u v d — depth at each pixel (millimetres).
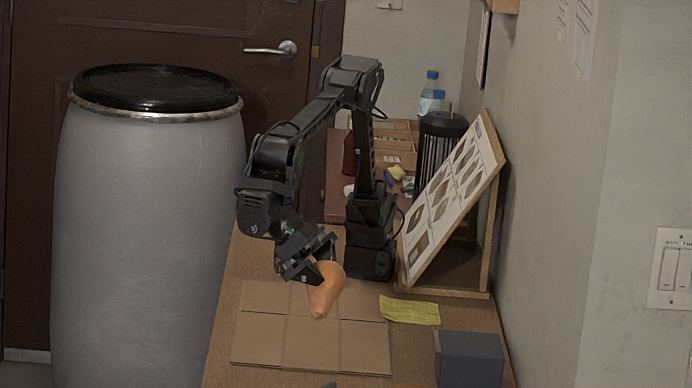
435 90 4262
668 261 2337
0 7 4548
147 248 4130
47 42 4589
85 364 4253
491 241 3333
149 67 4446
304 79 4623
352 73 3024
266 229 2644
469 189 3333
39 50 4595
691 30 2259
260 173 2705
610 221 2335
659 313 2374
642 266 2354
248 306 3182
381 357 2991
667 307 2361
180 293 4190
